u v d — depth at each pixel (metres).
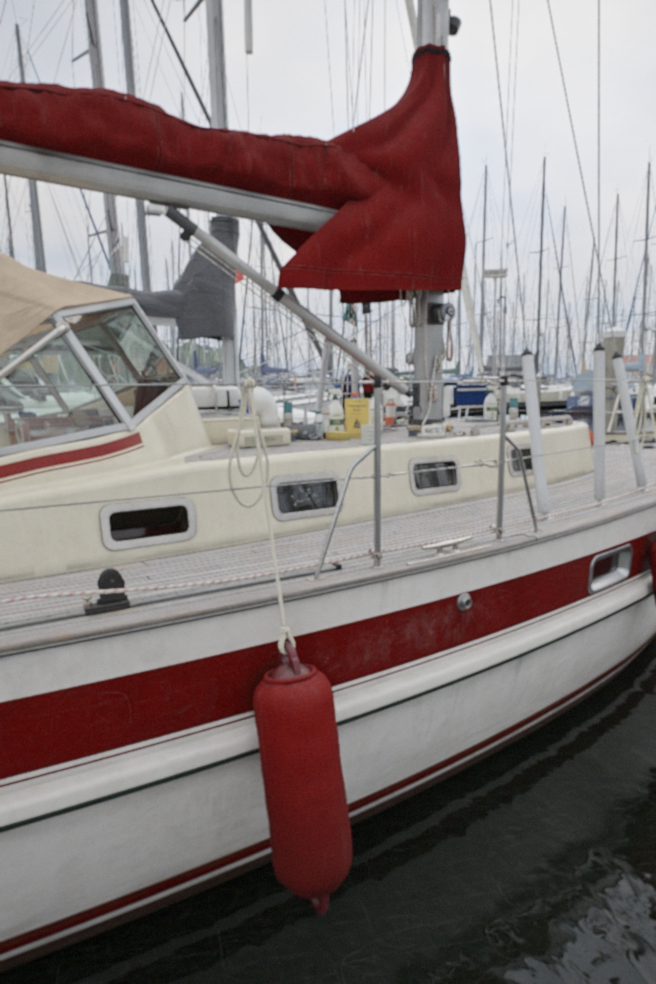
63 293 2.467
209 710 1.765
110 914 1.872
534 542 2.425
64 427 2.758
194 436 2.859
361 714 1.993
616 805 2.479
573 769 2.712
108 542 2.184
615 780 2.634
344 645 1.972
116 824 1.713
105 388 2.368
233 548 2.404
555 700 2.917
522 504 3.198
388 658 2.082
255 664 1.815
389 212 3.652
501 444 2.335
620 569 2.994
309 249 3.447
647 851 2.235
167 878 1.905
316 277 3.488
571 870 2.152
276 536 2.571
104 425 2.833
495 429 3.914
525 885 2.091
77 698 1.582
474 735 2.538
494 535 2.553
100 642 1.586
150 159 3.069
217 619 1.731
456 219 3.834
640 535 3.022
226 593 1.880
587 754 2.820
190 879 1.975
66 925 1.796
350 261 3.575
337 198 3.606
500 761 2.775
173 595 1.828
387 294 4.309
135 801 1.719
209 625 1.722
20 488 2.144
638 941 1.878
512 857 2.214
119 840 1.737
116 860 1.760
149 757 1.689
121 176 3.070
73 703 1.579
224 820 1.910
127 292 7.554
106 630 1.583
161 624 1.642
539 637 2.494
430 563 2.117
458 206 3.841
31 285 2.296
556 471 3.905
